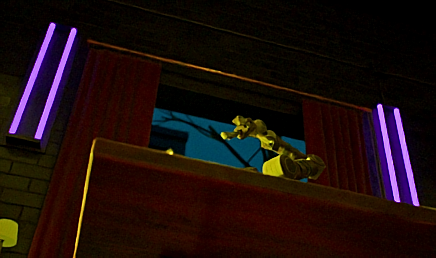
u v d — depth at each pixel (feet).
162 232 3.171
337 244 3.172
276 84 10.799
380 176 10.093
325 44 12.063
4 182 7.843
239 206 2.881
